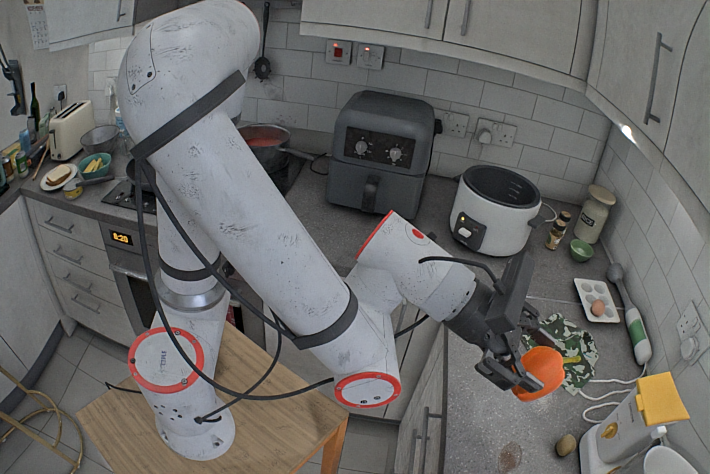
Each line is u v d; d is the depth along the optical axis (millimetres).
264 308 1223
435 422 884
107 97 1549
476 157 1493
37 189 1143
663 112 554
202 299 560
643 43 599
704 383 544
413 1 953
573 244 1222
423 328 1172
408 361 1264
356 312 428
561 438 636
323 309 396
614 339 909
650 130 615
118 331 1492
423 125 1108
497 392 774
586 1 842
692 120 445
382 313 531
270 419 651
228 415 607
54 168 1245
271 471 562
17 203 1136
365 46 1323
